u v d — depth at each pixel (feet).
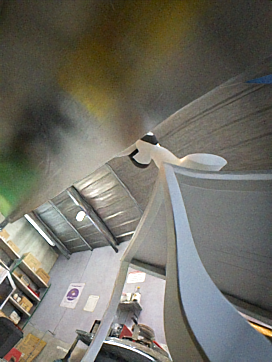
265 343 0.237
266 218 0.642
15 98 1.337
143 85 0.656
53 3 0.652
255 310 0.869
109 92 0.843
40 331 8.058
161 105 0.648
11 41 0.989
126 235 8.419
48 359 5.837
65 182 1.542
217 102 3.326
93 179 8.119
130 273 6.627
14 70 1.164
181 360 0.246
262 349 0.233
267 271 0.755
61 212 11.096
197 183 0.659
